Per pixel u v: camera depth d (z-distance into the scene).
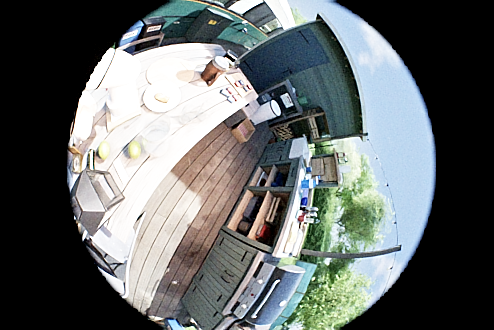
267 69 1.771
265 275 0.572
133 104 0.186
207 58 0.492
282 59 1.451
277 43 1.158
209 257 0.948
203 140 1.240
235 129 1.523
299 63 1.380
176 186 0.939
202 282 0.653
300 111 1.904
